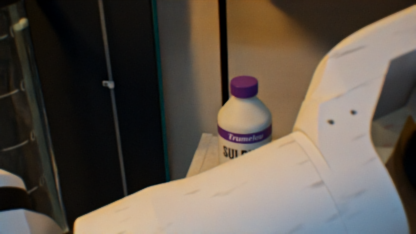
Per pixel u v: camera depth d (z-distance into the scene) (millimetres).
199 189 240
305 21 840
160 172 986
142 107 932
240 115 752
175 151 1012
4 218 220
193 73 929
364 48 248
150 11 848
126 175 1009
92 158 1011
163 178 991
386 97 278
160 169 983
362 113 235
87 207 1070
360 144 229
